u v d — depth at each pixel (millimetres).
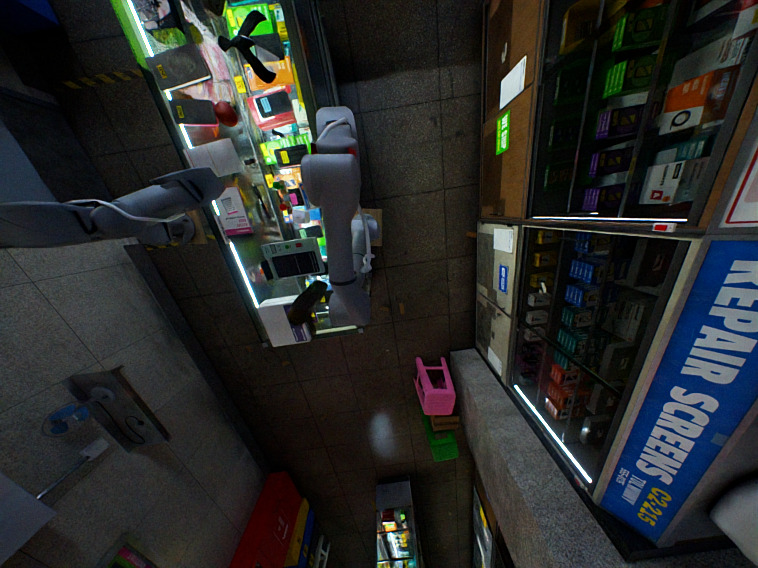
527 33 933
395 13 1230
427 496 3107
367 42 1271
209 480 1902
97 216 356
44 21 1122
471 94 1384
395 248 1737
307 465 2724
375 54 1292
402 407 2412
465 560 3955
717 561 797
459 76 1348
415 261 1785
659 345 610
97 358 1316
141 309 1583
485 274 1610
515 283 1248
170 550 1540
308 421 2431
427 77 1343
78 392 1217
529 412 1330
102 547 1223
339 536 3428
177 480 1651
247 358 2075
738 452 581
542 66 864
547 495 1037
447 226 1689
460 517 3369
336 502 3064
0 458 962
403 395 2344
